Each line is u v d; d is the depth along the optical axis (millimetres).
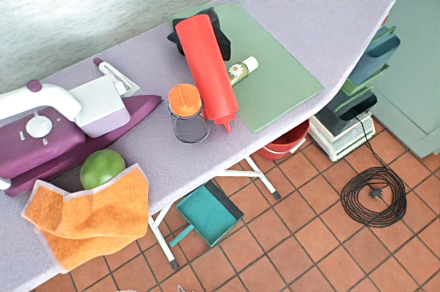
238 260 1200
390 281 1151
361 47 556
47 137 406
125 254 1222
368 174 1356
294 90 510
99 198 394
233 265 1192
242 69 488
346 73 530
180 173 447
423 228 1240
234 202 1311
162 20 682
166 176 445
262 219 1274
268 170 1377
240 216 1278
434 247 1204
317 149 1421
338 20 589
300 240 1230
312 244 1222
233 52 555
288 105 496
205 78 428
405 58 1187
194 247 1228
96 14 579
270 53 551
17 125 416
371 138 1441
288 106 495
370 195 1297
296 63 539
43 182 419
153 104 486
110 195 402
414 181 1335
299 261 1193
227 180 1360
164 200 431
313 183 1343
